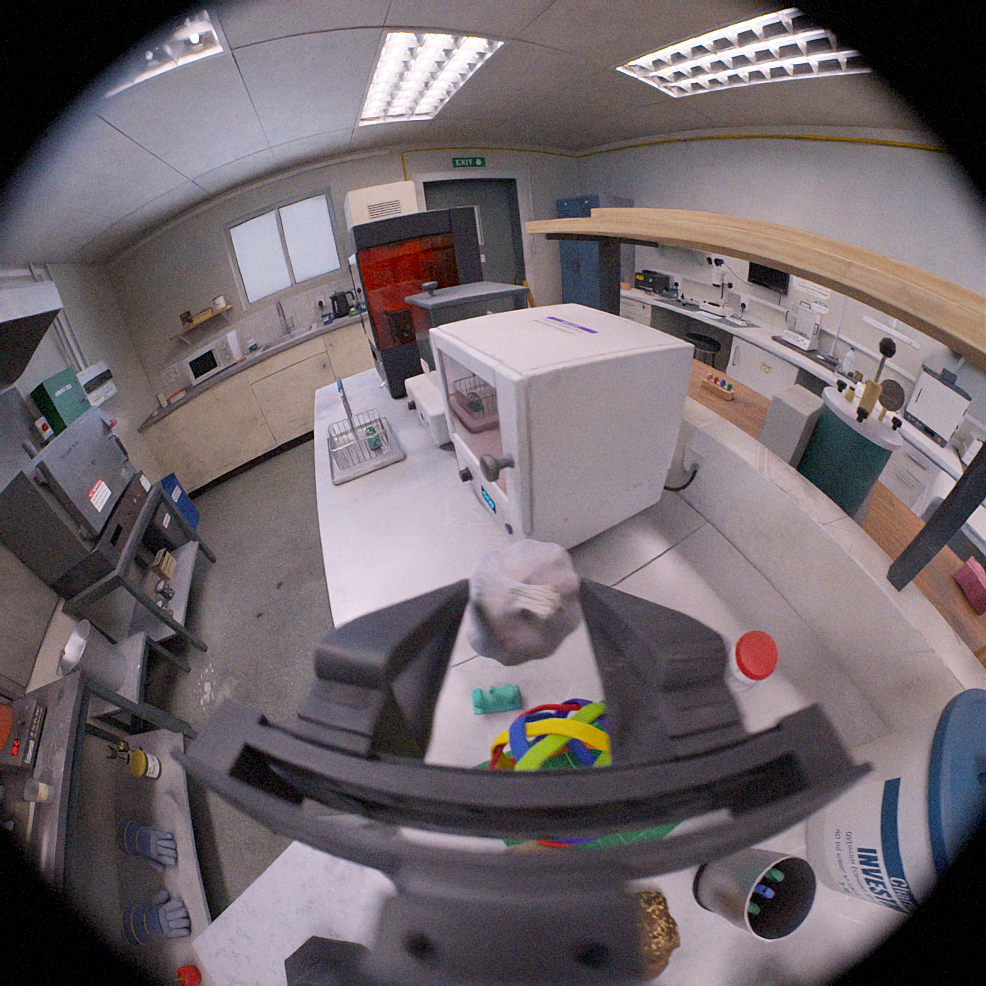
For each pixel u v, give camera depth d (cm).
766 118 55.7
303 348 213.4
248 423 224.6
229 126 55.0
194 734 84.9
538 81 79.7
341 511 58.3
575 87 83.1
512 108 116.6
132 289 127.2
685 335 202.9
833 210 68.6
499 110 119.6
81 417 71.0
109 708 62.1
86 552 68.2
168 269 139.5
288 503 208.4
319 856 27.2
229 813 68.9
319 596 152.3
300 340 206.4
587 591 12.5
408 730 7.8
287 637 135.7
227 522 202.9
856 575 23.2
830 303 109.1
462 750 29.5
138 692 72.9
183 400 179.3
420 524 54.0
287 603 150.0
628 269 254.9
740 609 35.9
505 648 13.6
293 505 206.0
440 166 191.4
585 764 26.3
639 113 103.1
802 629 30.9
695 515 48.8
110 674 67.0
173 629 109.1
